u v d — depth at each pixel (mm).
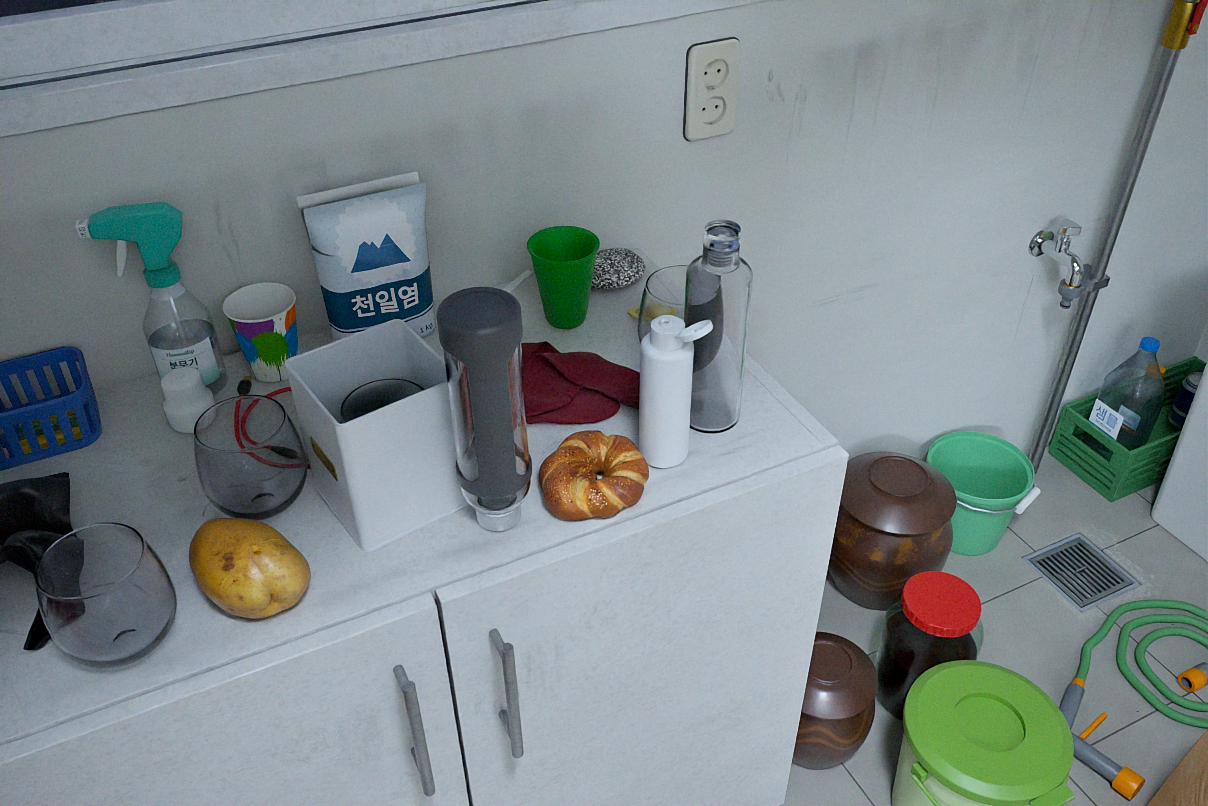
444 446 959
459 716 1030
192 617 911
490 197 1264
